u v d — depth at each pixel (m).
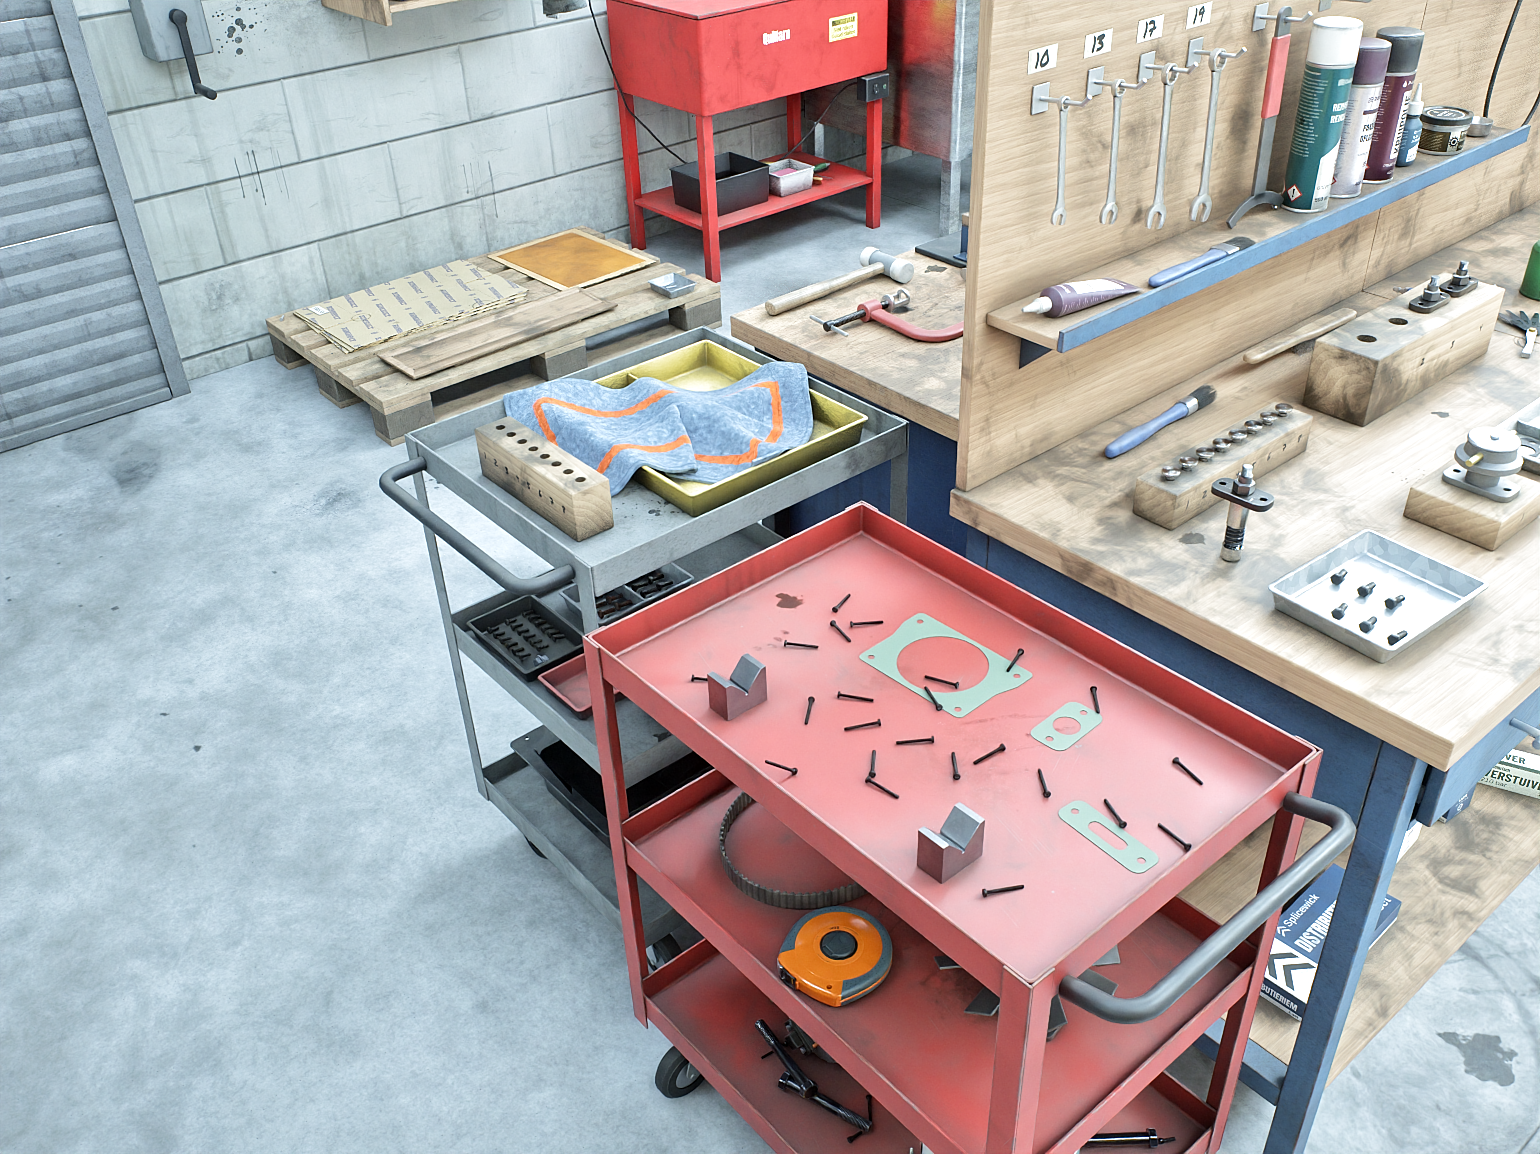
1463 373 2.054
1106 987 1.500
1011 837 1.401
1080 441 1.917
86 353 3.936
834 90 5.168
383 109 4.292
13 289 3.741
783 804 1.414
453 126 4.473
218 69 3.924
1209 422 1.952
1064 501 1.784
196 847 2.546
